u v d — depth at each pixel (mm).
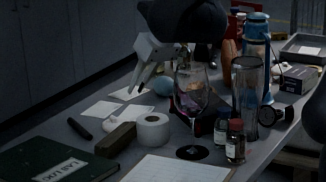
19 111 3506
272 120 1657
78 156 1462
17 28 3367
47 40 3607
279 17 5786
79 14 3830
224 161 1499
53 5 3596
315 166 3030
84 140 1574
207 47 2089
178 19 1269
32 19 3460
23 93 3508
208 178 1414
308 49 2233
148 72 1558
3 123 3530
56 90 3768
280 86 1903
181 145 1566
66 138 1581
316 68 2044
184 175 1423
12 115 3461
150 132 1535
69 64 3834
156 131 1537
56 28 3659
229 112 1513
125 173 1426
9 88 3399
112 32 4187
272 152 1558
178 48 1510
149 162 1472
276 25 5554
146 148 1546
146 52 1460
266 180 3136
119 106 1764
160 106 1775
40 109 3797
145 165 1459
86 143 1560
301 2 6299
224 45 1936
